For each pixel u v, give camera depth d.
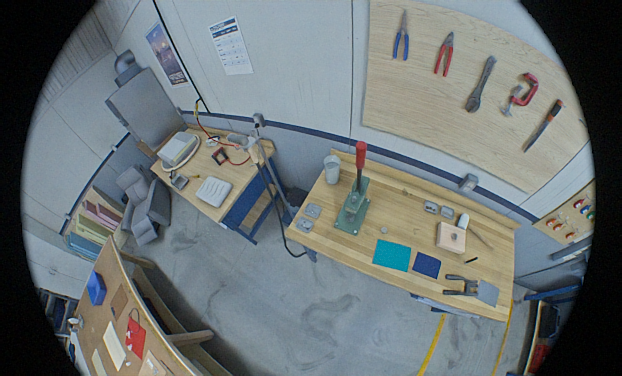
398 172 1.013
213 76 1.082
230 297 1.615
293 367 1.195
